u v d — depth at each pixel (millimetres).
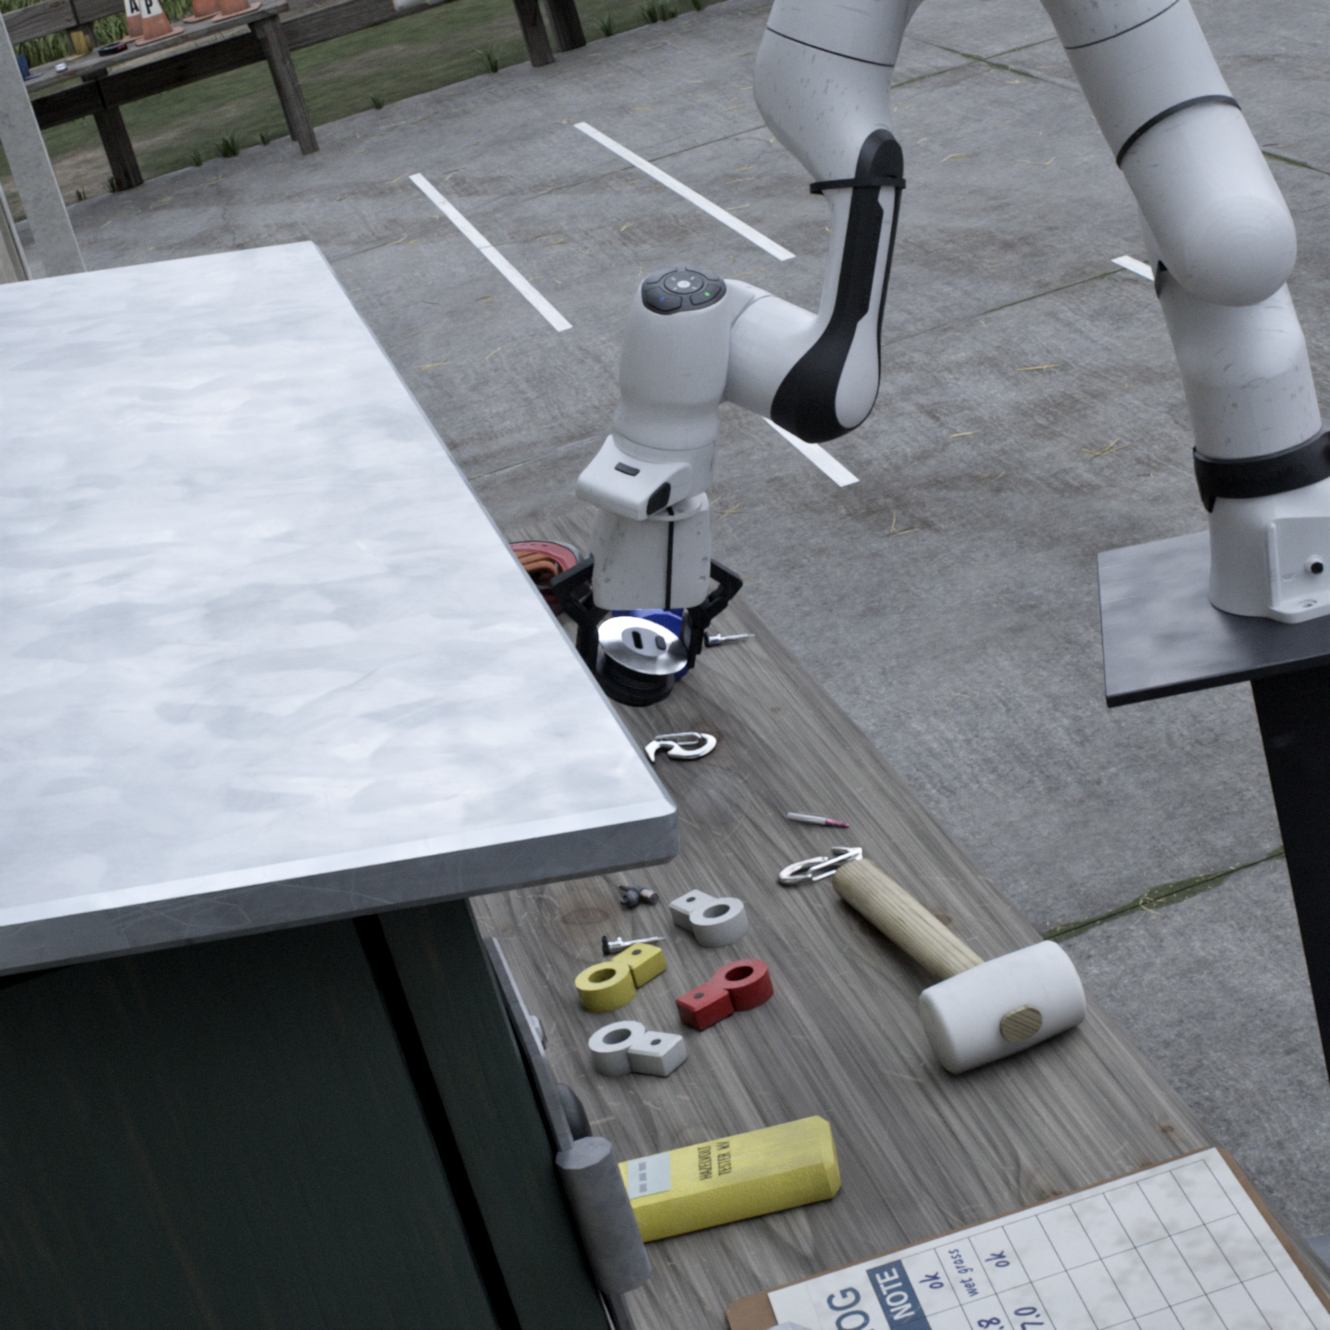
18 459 770
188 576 647
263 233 10197
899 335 6754
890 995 2015
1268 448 2397
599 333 7532
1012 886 4012
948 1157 1799
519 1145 551
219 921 479
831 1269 1711
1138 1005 3615
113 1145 531
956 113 8936
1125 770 4258
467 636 587
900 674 4835
